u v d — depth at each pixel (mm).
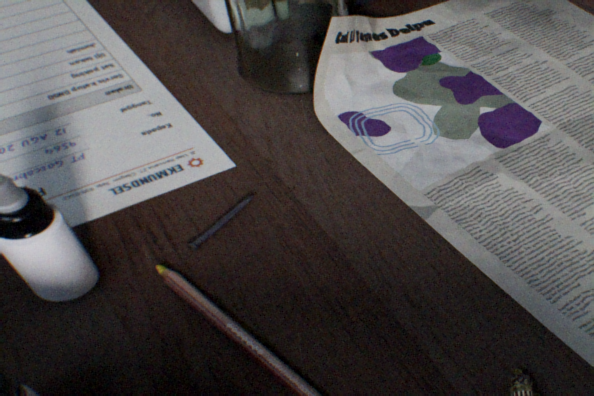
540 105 523
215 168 474
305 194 463
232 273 422
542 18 595
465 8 600
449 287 423
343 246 438
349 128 502
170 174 468
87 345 389
